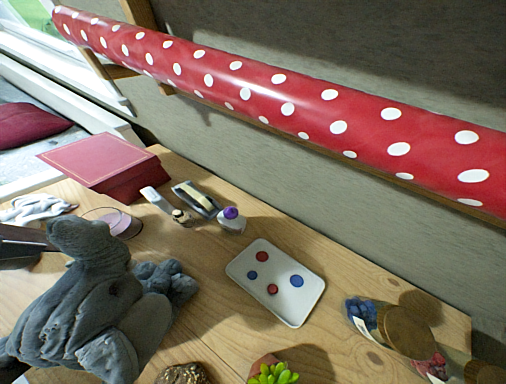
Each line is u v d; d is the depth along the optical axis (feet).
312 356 0.937
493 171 0.273
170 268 1.052
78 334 0.470
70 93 1.931
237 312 1.031
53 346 0.451
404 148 0.315
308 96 0.355
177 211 1.098
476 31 0.331
